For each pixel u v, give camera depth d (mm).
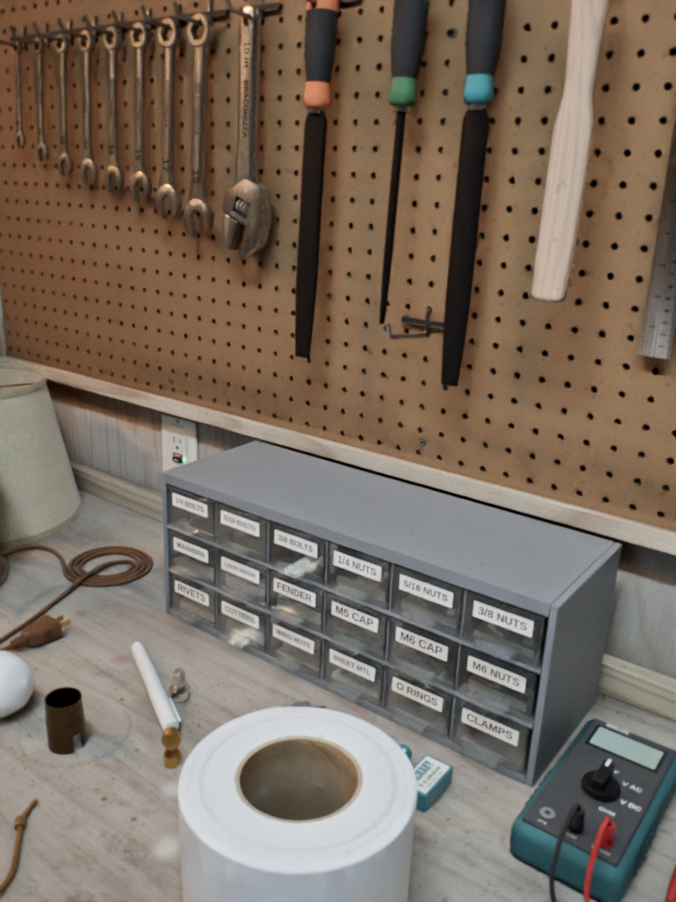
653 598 770
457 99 745
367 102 802
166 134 942
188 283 1012
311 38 774
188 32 890
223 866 464
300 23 827
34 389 1088
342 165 837
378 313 853
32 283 1211
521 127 716
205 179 955
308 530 756
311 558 795
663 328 672
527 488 796
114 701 762
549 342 748
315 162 811
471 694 694
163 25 902
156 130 984
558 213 642
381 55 781
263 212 875
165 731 671
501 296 765
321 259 881
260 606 824
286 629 853
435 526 755
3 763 675
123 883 565
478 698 689
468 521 769
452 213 776
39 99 1072
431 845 609
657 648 779
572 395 746
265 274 934
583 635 694
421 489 846
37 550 1060
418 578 753
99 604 933
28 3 1071
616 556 726
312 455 987
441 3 733
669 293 663
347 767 547
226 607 853
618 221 685
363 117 809
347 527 745
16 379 1208
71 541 1090
